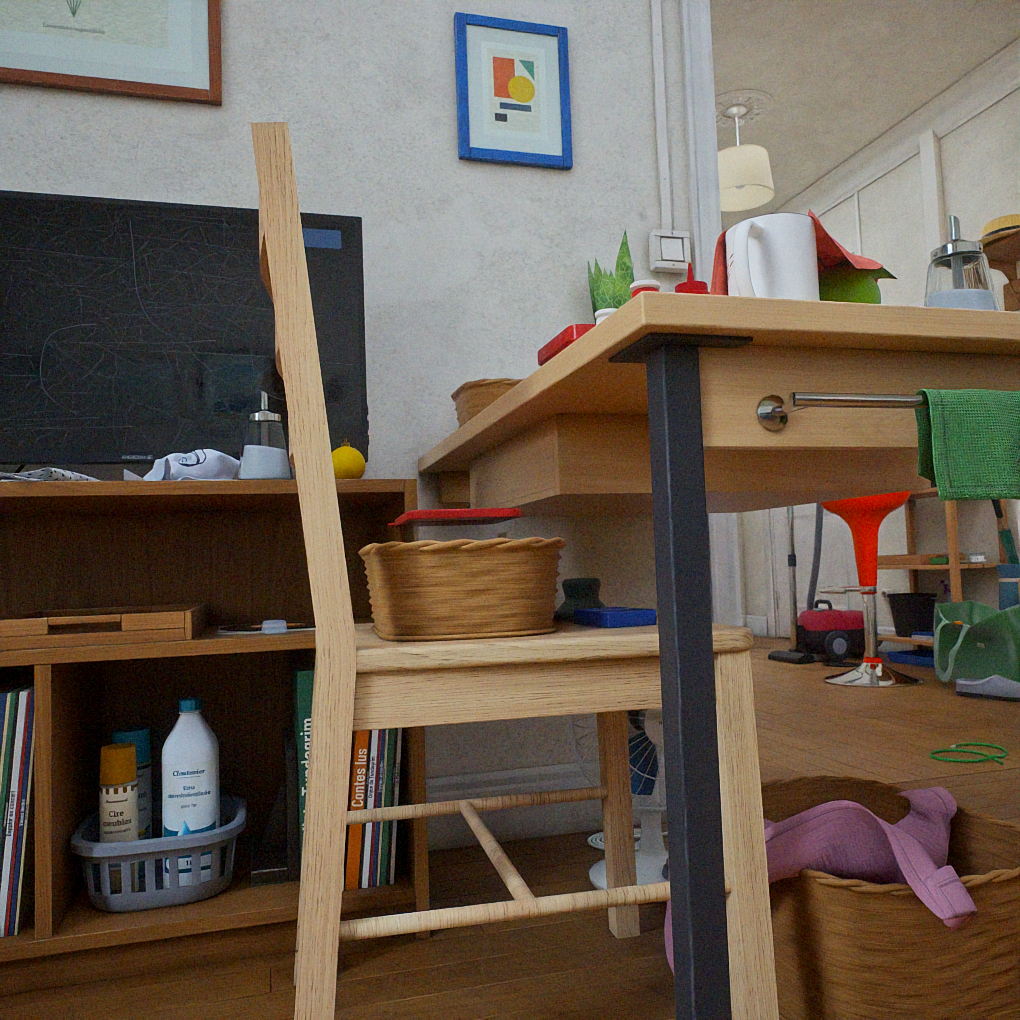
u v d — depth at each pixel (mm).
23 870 1145
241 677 1553
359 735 1272
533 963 1158
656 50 1888
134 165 1589
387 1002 1069
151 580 1523
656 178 1879
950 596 4061
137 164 1590
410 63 1746
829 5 3344
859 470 1190
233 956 1199
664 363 733
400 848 1382
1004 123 3827
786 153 4564
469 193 1761
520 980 1112
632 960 1158
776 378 767
